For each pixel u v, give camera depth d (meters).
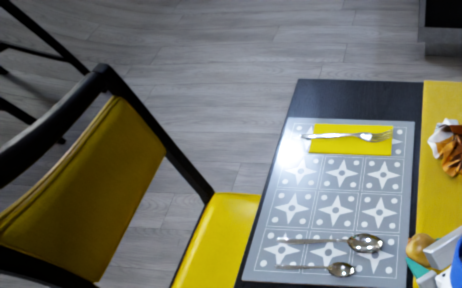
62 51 1.886
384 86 0.864
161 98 2.023
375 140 0.770
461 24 1.925
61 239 0.675
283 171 0.737
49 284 0.676
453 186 0.715
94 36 2.338
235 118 1.913
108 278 1.470
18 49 1.949
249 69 2.116
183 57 2.214
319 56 2.156
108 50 2.273
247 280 0.623
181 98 2.013
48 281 0.666
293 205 0.696
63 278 0.687
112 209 0.776
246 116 1.918
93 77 0.741
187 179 1.043
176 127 1.897
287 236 0.662
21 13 1.801
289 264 0.635
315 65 2.114
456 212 0.685
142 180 0.855
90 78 0.737
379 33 2.259
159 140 0.909
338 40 2.232
